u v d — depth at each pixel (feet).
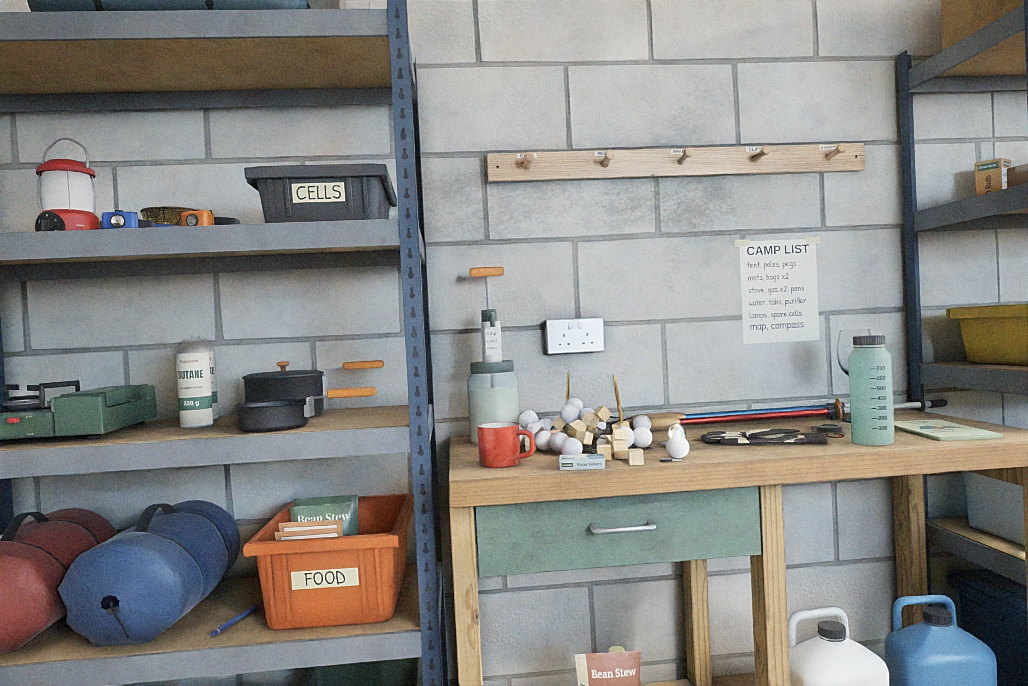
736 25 6.109
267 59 5.047
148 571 4.477
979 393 6.373
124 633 4.473
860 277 6.250
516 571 4.297
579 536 4.328
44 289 5.635
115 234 4.309
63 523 5.155
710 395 6.146
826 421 5.709
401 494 5.698
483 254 5.947
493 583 6.000
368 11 4.423
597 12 6.000
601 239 6.047
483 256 5.948
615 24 6.015
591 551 4.337
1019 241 6.383
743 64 6.123
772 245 6.164
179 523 5.030
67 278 5.545
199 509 5.353
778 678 4.460
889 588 6.327
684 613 6.158
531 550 4.303
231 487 5.795
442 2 5.879
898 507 6.198
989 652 4.846
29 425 4.464
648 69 6.046
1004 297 6.377
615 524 4.347
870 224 6.251
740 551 4.423
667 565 6.136
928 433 4.788
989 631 5.777
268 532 4.883
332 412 5.483
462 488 4.110
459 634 4.272
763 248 6.157
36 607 4.481
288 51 4.925
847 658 4.741
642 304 6.076
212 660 4.404
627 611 6.112
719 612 6.186
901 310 6.304
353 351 5.863
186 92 5.601
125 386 5.103
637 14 6.031
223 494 5.786
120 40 4.614
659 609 6.137
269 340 5.810
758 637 4.577
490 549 4.280
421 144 5.883
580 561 4.331
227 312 5.766
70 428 4.495
